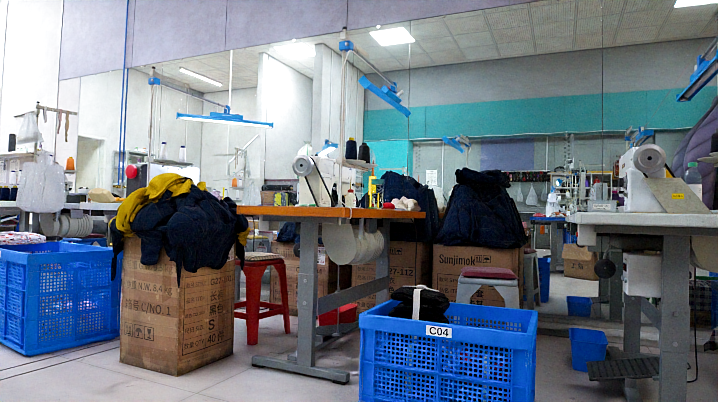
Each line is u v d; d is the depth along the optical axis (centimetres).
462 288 208.3
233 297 228.0
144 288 202.6
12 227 532.3
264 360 208.5
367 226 212.1
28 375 188.0
